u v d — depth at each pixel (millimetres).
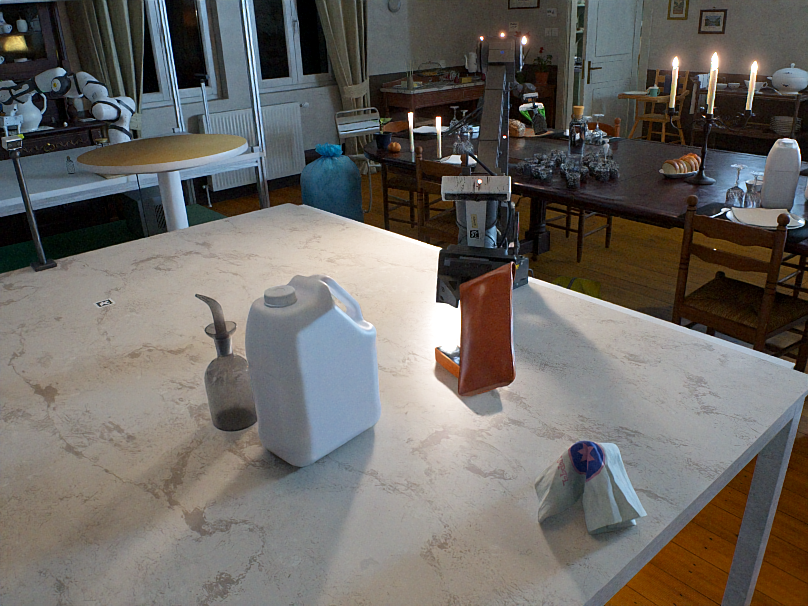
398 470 954
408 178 4625
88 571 793
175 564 800
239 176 5972
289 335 874
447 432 1036
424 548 811
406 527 846
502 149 1405
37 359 1324
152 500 912
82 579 781
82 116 5065
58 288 1690
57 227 4734
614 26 5900
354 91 6402
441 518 858
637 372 1177
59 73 3553
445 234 3472
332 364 932
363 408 1007
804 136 5064
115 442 1045
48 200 3298
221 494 920
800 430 2465
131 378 1236
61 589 767
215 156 2186
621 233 4720
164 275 1742
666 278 3911
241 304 1540
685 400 1086
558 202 3055
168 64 4680
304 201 4405
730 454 949
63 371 1272
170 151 2282
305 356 891
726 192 2796
